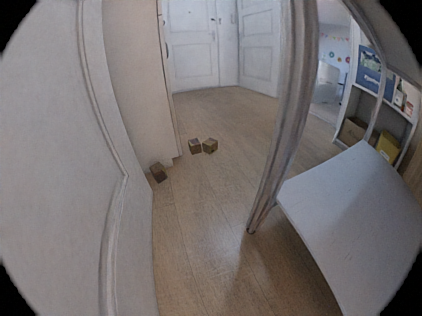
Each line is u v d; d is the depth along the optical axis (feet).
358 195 0.901
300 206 0.979
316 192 1.057
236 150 2.908
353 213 0.779
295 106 0.563
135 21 1.047
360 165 1.226
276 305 0.802
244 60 6.901
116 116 1.197
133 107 1.758
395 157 1.081
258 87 6.820
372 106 1.924
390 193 0.712
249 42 5.830
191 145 2.740
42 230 0.236
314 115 4.554
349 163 1.289
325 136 3.265
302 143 3.010
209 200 1.998
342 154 1.445
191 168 2.555
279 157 0.781
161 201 2.009
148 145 2.197
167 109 1.964
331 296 0.619
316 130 3.546
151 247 1.399
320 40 9.469
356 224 0.687
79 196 0.573
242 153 2.818
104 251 0.643
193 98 6.358
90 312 0.212
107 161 0.989
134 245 1.029
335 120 4.305
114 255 0.704
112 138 1.084
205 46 6.525
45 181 0.333
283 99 0.625
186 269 1.249
